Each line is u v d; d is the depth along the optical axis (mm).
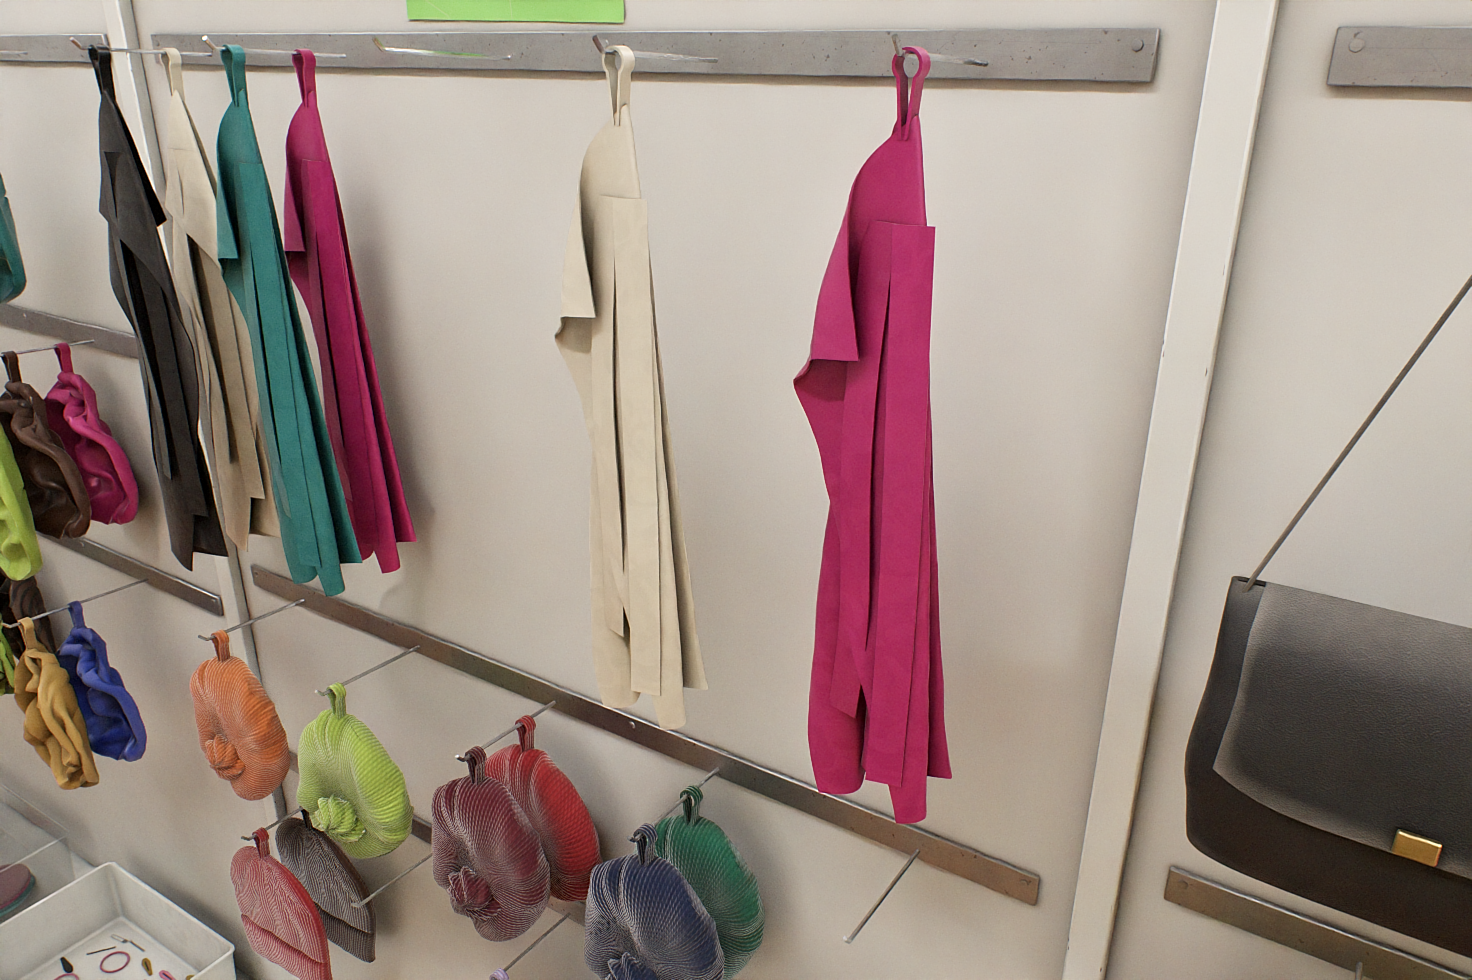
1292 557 744
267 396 1097
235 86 989
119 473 1538
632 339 816
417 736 1420
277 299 1046
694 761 1133
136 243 1140
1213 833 686
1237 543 761
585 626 1168
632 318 811
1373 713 616
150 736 1888
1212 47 656
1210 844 692
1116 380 771
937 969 1048
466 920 1502
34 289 1599
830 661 825
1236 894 842
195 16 1197
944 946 1033
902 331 693
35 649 1558
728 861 1064
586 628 1168
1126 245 737
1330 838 638
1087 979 931
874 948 1085
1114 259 745
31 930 1989
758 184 878
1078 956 929
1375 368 680
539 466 1127
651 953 1038
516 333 1083
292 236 1114
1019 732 910
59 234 1508
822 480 937
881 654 774
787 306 900
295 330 1075
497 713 1307
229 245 1052
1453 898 612
